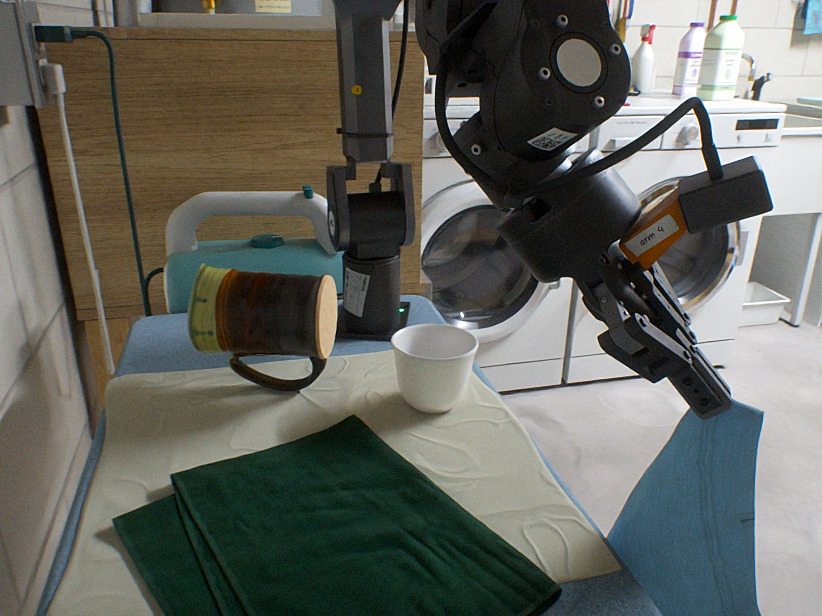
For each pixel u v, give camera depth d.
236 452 0.527
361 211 0.679
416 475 0.485
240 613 0.378
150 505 0.456
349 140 0.669
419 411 0.587
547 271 0.382
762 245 3.217
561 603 0.392
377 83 0.658
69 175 0.918
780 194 2.613
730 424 0.407
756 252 3.259
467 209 2.006
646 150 2.129
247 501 0.465
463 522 0.445
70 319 1.008
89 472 0.502
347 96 0.658
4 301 0.745
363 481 0.488
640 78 2.482
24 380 0.787
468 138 0.374
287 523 0.445
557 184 0.345
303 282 0.570
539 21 0.308
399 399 0.605
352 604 0.383
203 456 0.521
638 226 0.383
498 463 0.518
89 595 0.392
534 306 2.179
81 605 0.386
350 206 0.678
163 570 0.408
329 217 0.707
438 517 0.451
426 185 1.982
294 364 0.666
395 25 1.910
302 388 0.612
